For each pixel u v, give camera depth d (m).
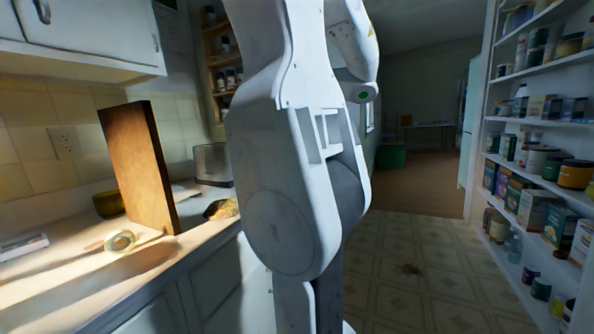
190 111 1.130
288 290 0.344
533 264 1.344
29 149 0.643
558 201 1.110
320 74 0.304
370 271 1.551
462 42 5.049
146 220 0.579
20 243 0.517
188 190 0.906
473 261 1.565
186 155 1.115
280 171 0.246
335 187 0.290
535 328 1.081
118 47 0.581
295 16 0.258
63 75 0.675
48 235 0.597
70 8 0.497
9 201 0.613
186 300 0.485
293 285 0.334
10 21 0.423
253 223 0.302
